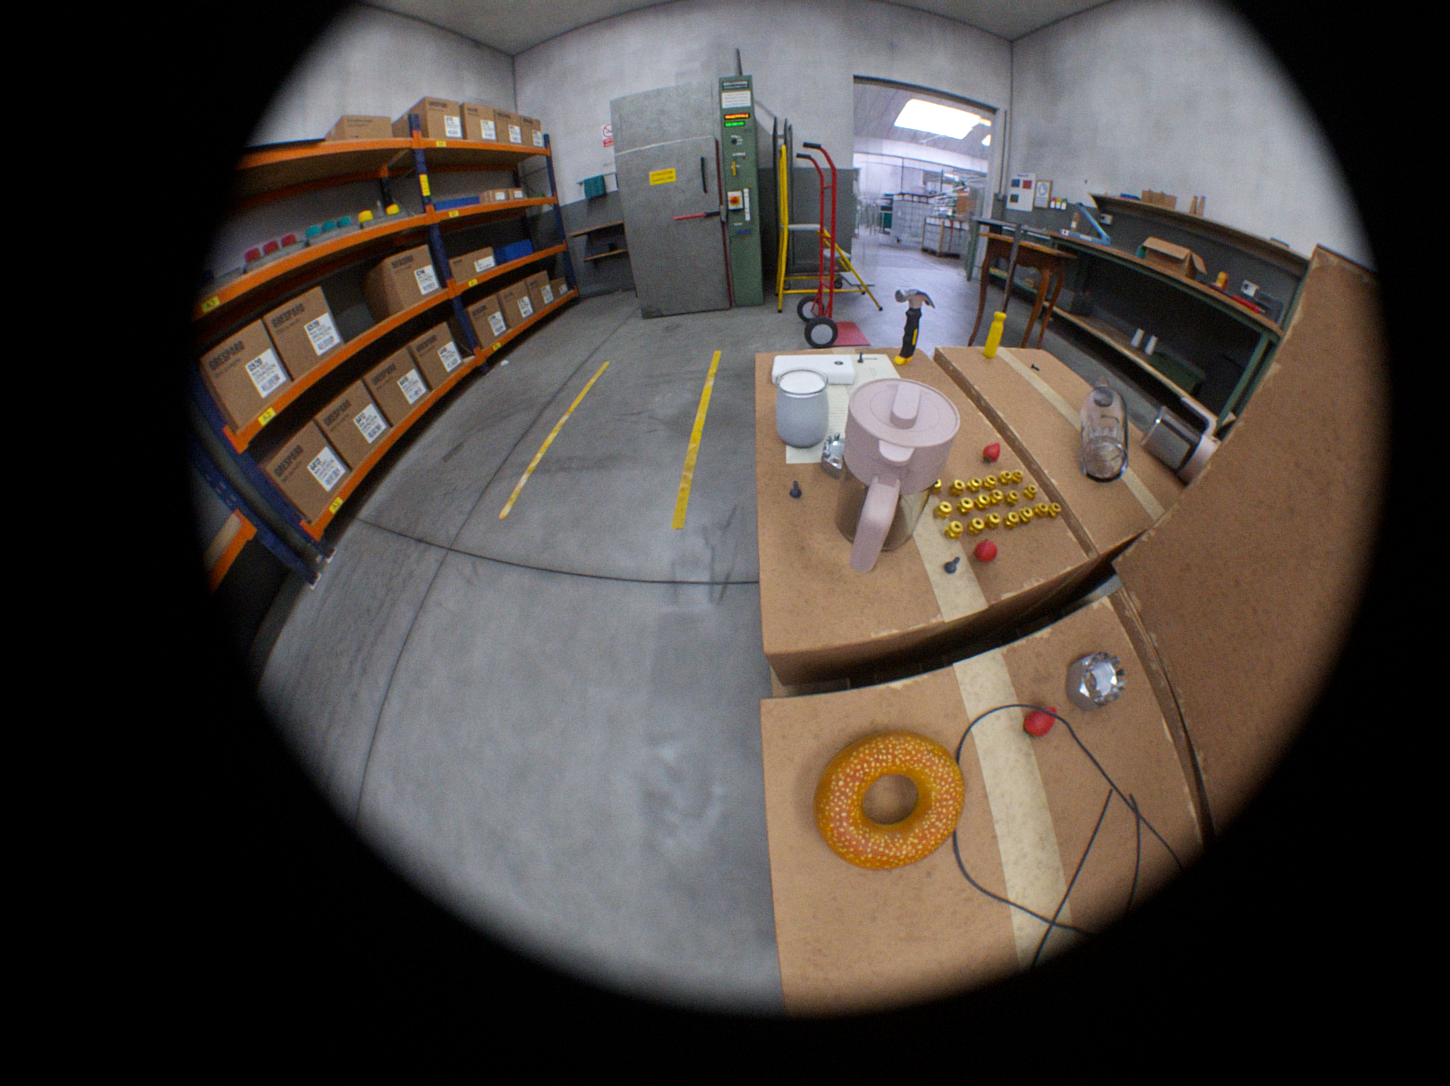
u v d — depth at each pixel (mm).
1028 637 187
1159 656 117
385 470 945
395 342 1214
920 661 446
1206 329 984
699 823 265
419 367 1206
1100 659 134
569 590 673
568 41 1448
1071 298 1980
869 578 261
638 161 1691
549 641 543
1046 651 172
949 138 8001
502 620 552
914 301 512
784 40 1887
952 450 392
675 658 567
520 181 2240
